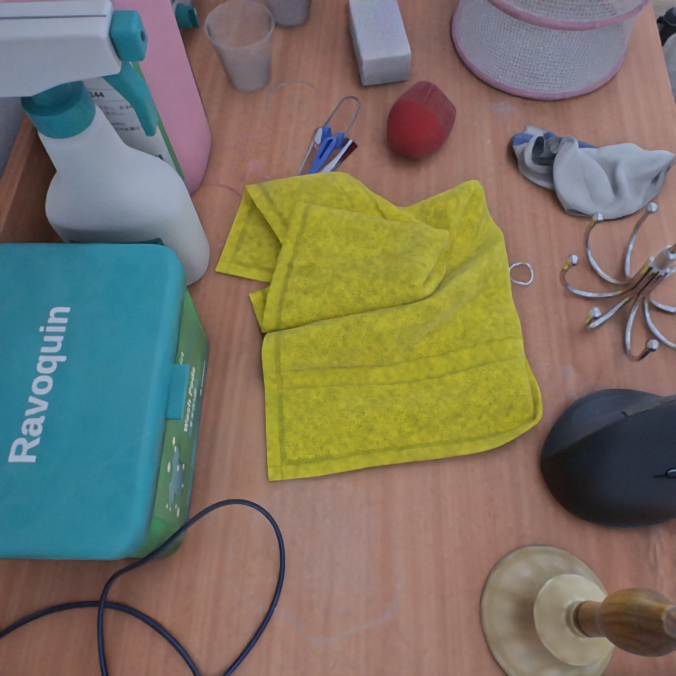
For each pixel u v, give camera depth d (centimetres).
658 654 22.6
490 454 39.9
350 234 43.4
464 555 37.3
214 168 49.9
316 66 54.6
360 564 37.1
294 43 55.9
